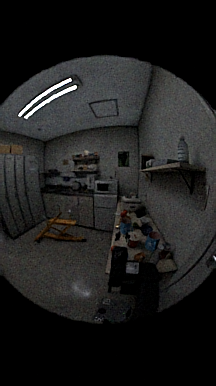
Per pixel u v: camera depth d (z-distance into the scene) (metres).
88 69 0.241
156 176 0.845
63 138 2.000
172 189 0.522
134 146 1.703
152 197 0.955
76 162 2.060
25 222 1.288
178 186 0.445
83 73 0.298
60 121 1.292
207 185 0.195
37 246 1.006
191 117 0.186
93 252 1.124
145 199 1.225
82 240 1.355
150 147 0.978
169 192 0.565
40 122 1.106
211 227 0.135
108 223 1.612
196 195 0.273
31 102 0.472
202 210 0.219
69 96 0.673
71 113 1.107
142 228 0.689
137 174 1.818
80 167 1.948
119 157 1.824
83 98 0.772
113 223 1.590
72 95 0.667
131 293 0.107
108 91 0.656
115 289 0.520
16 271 0.332
